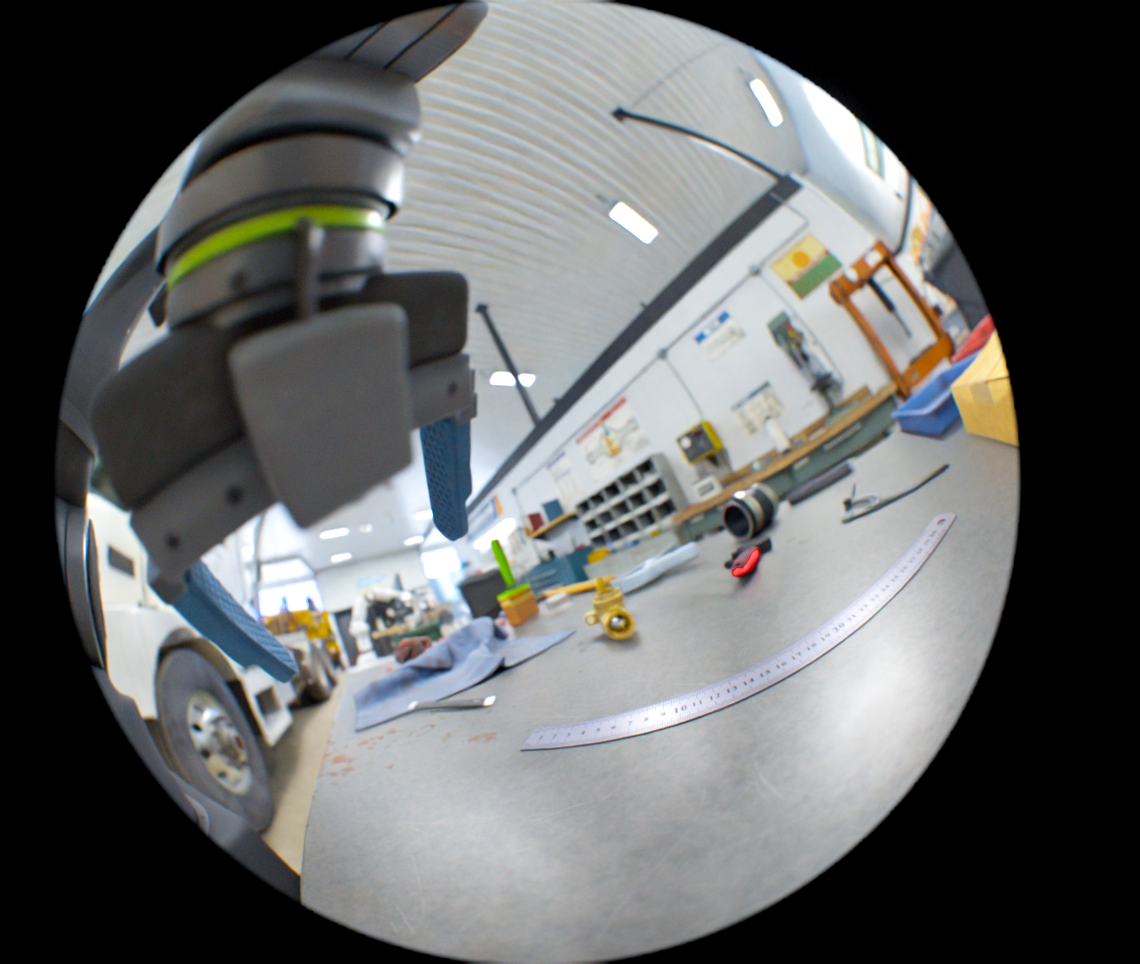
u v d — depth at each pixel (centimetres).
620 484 285.2
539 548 450.9
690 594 31.5
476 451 1066.0
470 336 559.0
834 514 23.0
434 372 8.2
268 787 48.7
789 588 17.2
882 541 11.1
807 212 96.9
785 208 111.4
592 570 296.3
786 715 6.6
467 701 23.8
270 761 93.1
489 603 305.8
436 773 12.1
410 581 1902.4
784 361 166.9
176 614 54.1
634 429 293.7
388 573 1842.2
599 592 34.4
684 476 258.4
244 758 47.8
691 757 7.7
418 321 6.8
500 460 1232.7
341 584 1628.1
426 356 7.7
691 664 16.1
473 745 15.5
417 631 231.9
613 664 22.7
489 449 1095.2
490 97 132.2
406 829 6.3
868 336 87.5
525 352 676.6
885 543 10.5
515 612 65.8
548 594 90.9
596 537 332.5
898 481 14.6
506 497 501.4
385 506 1154.5
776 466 136.6
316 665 346.8
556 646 36.2
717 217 390.2
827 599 11.9
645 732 11.2
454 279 7.1
